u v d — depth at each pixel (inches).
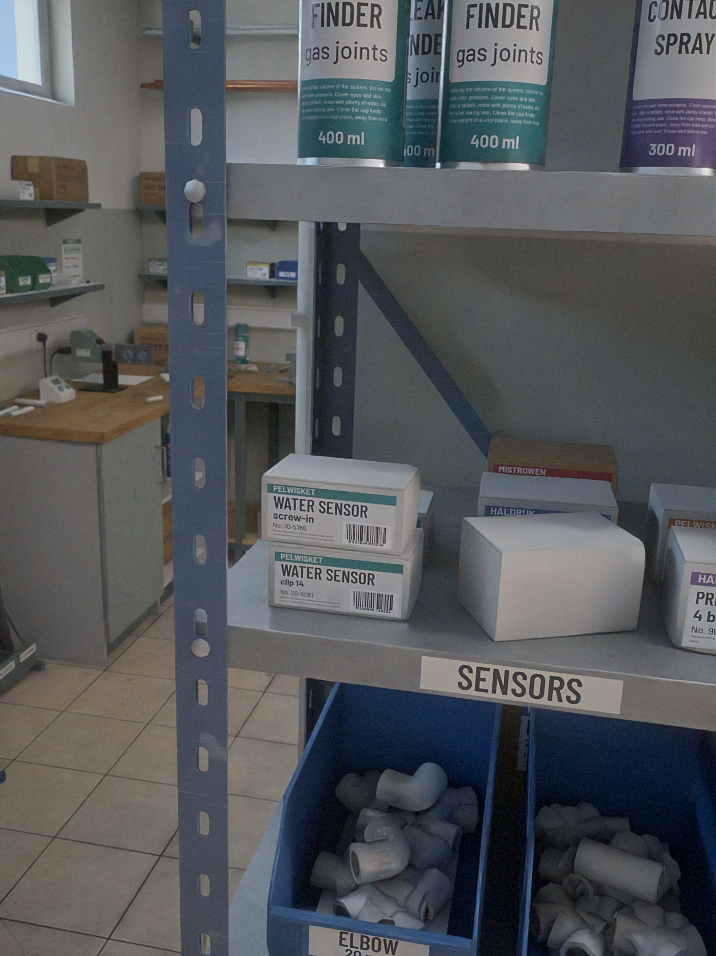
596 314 34.95
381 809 33.39
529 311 35.41
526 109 21.05
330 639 23.25
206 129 20.47
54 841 97.86
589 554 23.25
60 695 126.91
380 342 36.87
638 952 26.95
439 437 37.38
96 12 160.21
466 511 33.58
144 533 142.38
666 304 34.36
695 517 26.53
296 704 126.77
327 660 23.41
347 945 26.43
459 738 34.53
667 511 26.62
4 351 139.37
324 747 32.58
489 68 20.72
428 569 27.94
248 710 124.82
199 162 20.69
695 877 31.82
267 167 20.57
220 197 20.80
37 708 123.44
